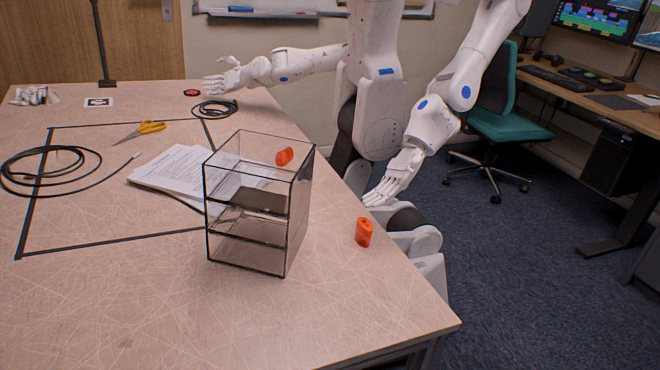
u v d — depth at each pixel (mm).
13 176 1023
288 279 819
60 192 987
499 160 3162
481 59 976
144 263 818
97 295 741
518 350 1688
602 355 1708
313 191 1097
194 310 733
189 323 709
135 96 1522
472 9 2784
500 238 2321
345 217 1013
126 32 1959
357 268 865
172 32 2033
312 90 2644
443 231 2325
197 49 2260
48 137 1203
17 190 977
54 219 903
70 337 665
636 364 1686
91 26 1895
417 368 834
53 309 707
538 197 2746
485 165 2760
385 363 1505
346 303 781
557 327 1811
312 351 686
